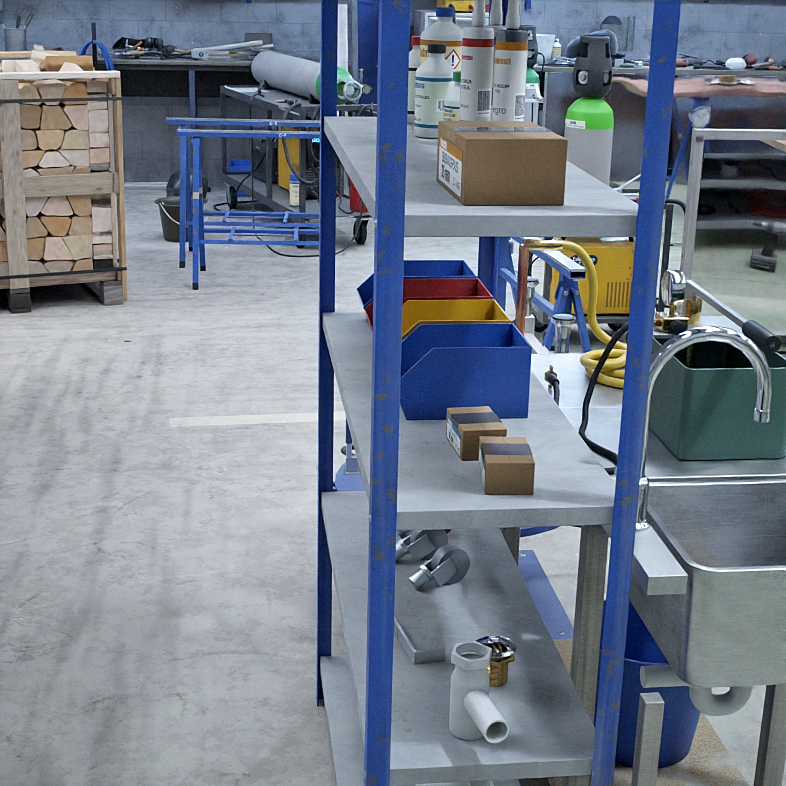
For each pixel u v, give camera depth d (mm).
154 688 3206
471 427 2047
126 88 9747
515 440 1997
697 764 2642
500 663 2196
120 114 6348
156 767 2896
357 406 2284
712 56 10224
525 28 9171
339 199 8418
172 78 9765
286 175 8605
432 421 2220
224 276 7279
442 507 1875
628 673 2535
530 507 1883
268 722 3078
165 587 3717
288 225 7455
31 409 5115
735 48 10227
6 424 4948
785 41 10257
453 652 2042
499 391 2226
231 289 7004
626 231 1771
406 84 1669
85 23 9589
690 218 5525
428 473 1997
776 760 2500
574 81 6285
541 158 1792
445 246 8173
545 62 9808
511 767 2013
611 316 6115
